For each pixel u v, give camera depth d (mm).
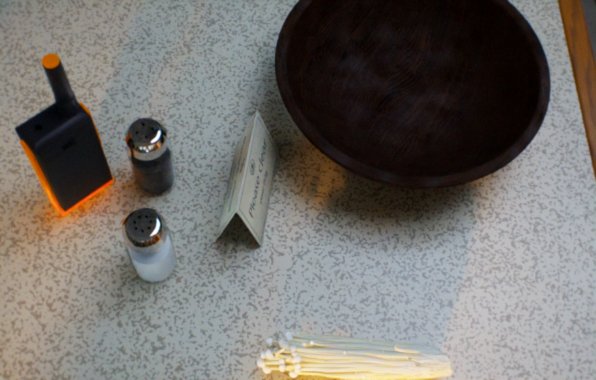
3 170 734
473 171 677
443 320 688
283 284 696
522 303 699
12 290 681
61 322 670
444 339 680
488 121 751
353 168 672
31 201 720
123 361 657
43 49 799
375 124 763
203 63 801
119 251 702
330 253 712
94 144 650
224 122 770
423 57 800
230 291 690
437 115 772
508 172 760
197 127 766
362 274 704
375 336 678
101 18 821
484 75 778
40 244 702
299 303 688
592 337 688
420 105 777
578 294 706
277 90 790
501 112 748
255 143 694
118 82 785
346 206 734
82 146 640
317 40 769
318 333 677
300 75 742
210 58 804
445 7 794
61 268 692
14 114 762
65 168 645
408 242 721
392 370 643
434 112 774
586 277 714
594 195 753
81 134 627
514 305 698
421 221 731
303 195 737
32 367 651
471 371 668
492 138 731
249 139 689
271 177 736
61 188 662
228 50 810
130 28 817
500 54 772
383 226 727
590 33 1810
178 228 715
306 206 732
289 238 716
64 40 806
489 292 702
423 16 800
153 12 828
